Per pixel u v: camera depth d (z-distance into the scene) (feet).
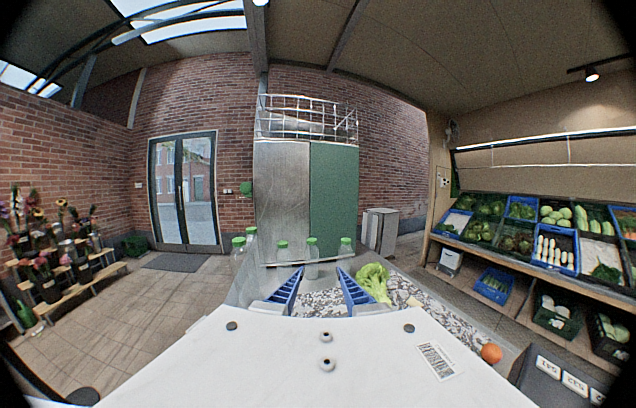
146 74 3.872
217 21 3.272
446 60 2.077
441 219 5.216
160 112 4.867
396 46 2.231
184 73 4.868
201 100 5.584
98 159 2.507
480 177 4.345
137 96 4.007
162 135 5.163
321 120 7.583
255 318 0.190
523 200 2.577
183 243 6.205
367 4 1.219
